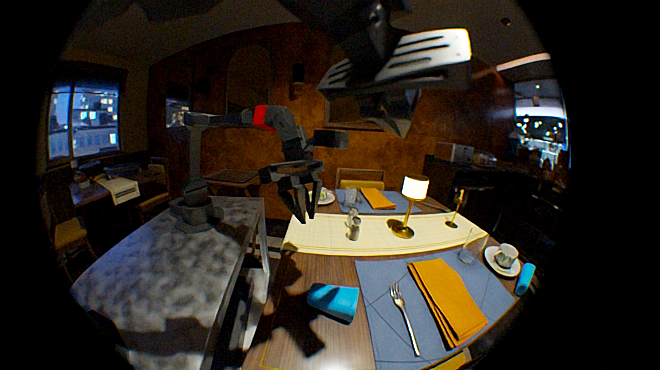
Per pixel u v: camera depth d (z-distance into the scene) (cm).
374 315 18.7
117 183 66.8
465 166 90.5
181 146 158.6
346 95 14.1
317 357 11.9
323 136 19.0
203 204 47.4
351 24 7.1
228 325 38.7
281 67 126.5
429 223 48.3
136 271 18.7
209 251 34.4
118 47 68.2
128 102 123.2
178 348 7.6
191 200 44.8
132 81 120.5
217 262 31.1
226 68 130.3
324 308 19.8
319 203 68.0
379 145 130.2
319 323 18.6
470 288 15.6
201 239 38.6
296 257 36.6
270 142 142.8
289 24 115.8
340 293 21.1
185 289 20.7
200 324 14.3
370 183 96.4
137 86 131.5
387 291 23.8
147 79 145.4
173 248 31.6
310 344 14.4
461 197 40.9
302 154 22.8
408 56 7.3
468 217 90.1
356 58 9.6
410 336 12.0
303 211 22.5
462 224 42.3
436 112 115.1
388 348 11.2
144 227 35.9
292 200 24.0
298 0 6.5
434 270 24.8
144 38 82.0
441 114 114.5
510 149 92.1
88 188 44.1
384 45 8.4
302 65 113.9
